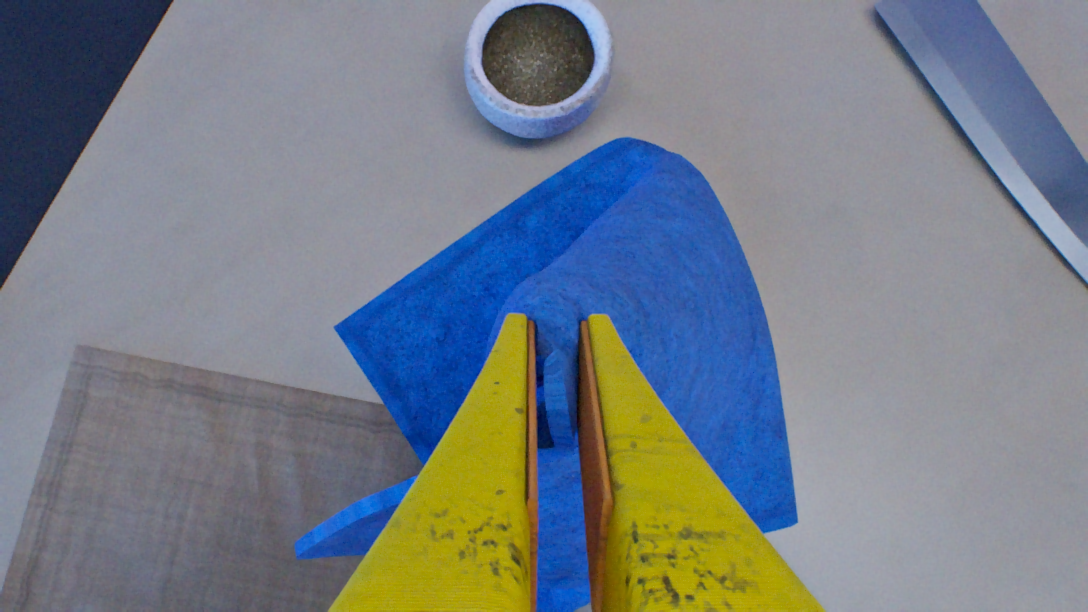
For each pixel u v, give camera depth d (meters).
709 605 0.075
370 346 0.315
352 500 0.307
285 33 0.346
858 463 0.312
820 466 0.312
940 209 0.332
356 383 0.317
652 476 0.092
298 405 0.314
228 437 0.311
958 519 0.308
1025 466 0.312
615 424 0.101
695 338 0.198
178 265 0.326
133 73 0.342
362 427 0.312
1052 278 0.326
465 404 0.105
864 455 0.313
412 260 0.327
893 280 0.326
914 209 0.332
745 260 0.284
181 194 0.332
